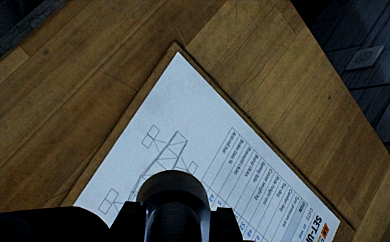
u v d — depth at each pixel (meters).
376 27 1.508
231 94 0.531
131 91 0.464
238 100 0.536
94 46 0.446
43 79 0.418
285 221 0.554
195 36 0.510
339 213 0.614
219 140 0.510
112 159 0.442
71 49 0.434
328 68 0.623
